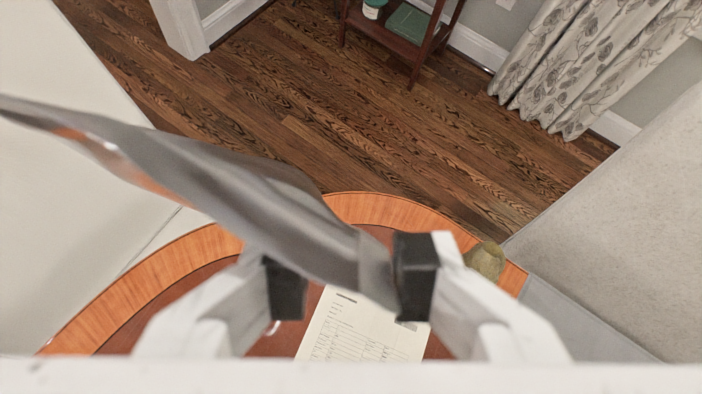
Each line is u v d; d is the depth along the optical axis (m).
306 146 1.553
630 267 0.722
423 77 1.771
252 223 0.080
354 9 1.678
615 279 0.754
